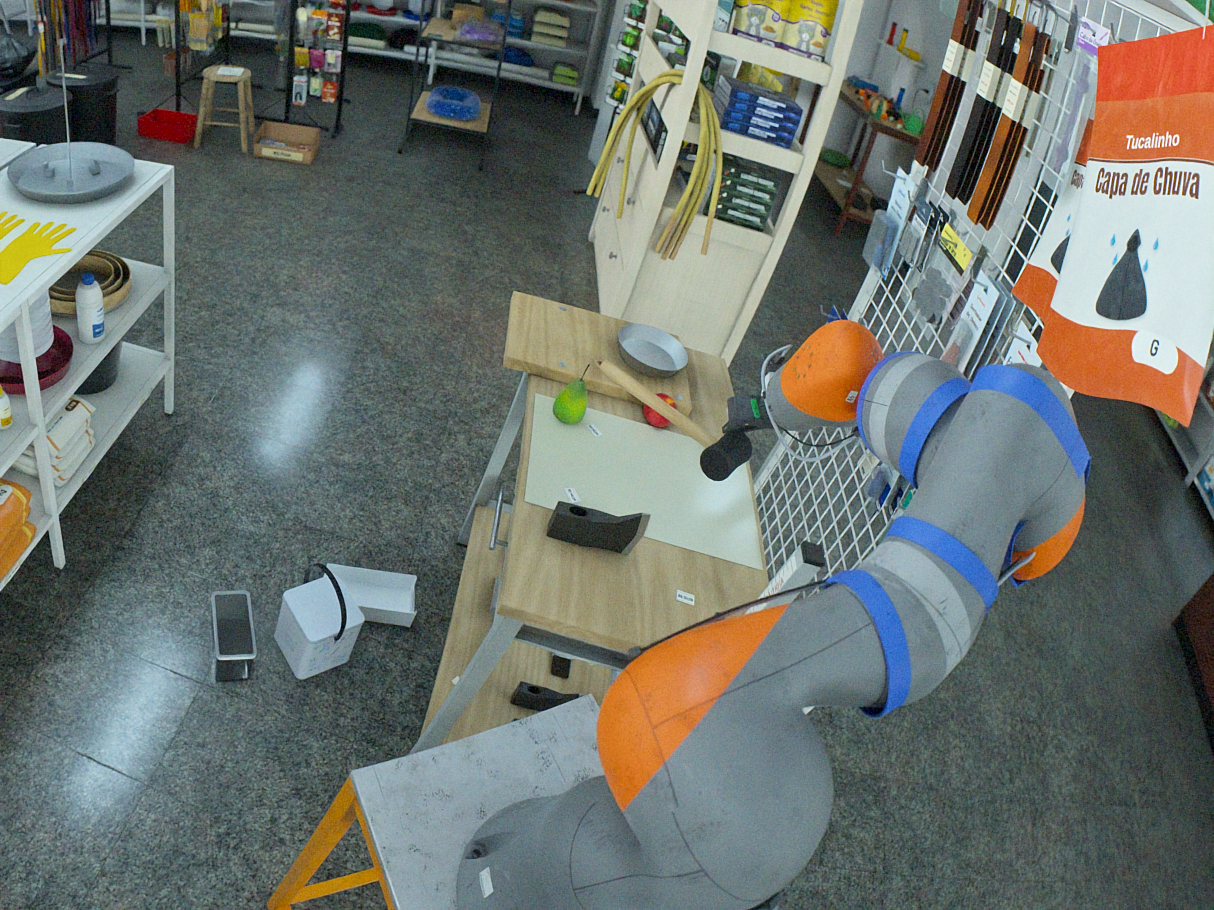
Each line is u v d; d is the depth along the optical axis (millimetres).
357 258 3441
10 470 2101
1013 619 1354
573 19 5036
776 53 1840
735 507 1087
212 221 3784
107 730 1713
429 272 3321
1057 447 289
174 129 4621
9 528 1764
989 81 612
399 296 3171
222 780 1590
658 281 2522
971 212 681
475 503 1973
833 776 1252
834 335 677
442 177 4165
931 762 1142
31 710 1764
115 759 1650
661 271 2495
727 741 384
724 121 2101
